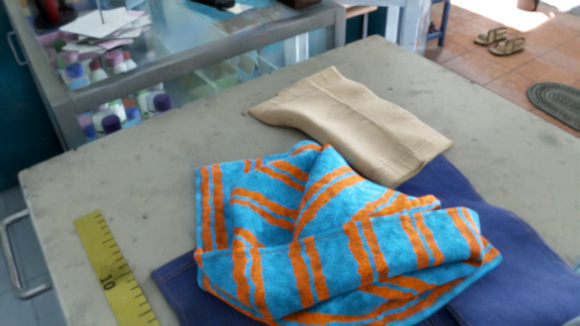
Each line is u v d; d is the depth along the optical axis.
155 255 0.423
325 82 0.644
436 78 0.657
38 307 1.388
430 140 0.529
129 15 0.692
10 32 1.446
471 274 0.375
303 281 0.344
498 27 2.923
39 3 0.718
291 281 0.347
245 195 0.427
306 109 0.568
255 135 0.562
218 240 0.426
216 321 0.364
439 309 0.364
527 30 2.889
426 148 0.519
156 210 0.468
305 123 0.540
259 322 0.362
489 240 0.400
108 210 0.470
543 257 0.379
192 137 0.563
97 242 0.434
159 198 0.482
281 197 0.438
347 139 0.512
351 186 0.422
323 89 0.616
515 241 0.394
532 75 2.425
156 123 0.589
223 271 0.357
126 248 0.430
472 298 0.360
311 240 0.369
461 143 0.538
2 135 1.702
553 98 2.228
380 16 2.460
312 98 0.602
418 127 0.553
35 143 1.807
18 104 1.679
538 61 2.552
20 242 1.602
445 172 0.491
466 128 0.561
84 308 0.378
